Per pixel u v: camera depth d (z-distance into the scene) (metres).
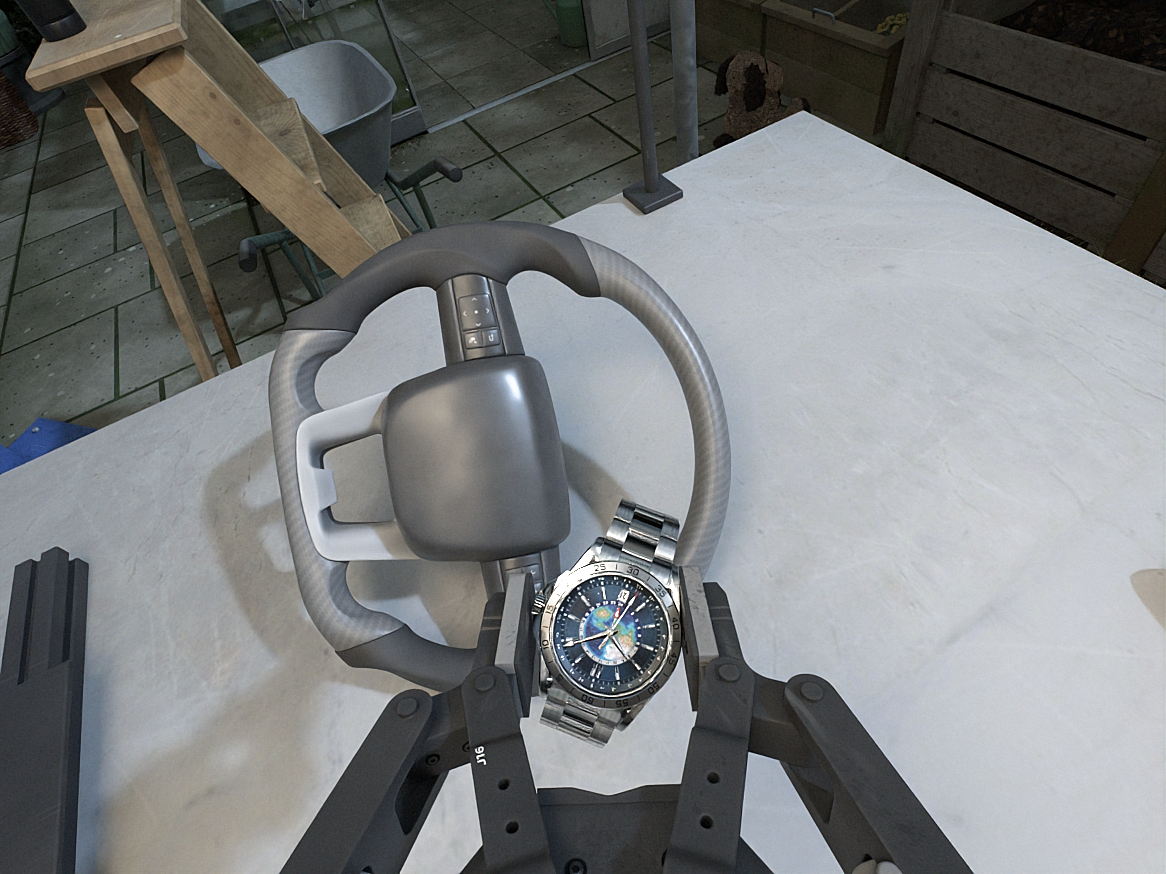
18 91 3.970
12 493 0.696
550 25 3.465
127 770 0.480
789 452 0.553
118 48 0.673
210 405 0.730
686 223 0.787
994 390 0.555
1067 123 1.621
